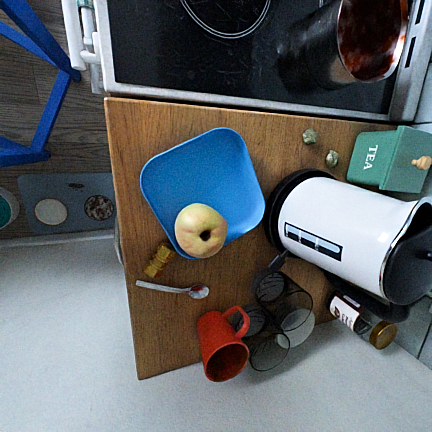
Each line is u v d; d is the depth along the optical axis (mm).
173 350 441
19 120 936
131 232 345
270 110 389
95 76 555
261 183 402
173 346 438
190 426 368
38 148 877
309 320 502
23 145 878
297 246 371
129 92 298
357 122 440
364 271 270
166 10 284
